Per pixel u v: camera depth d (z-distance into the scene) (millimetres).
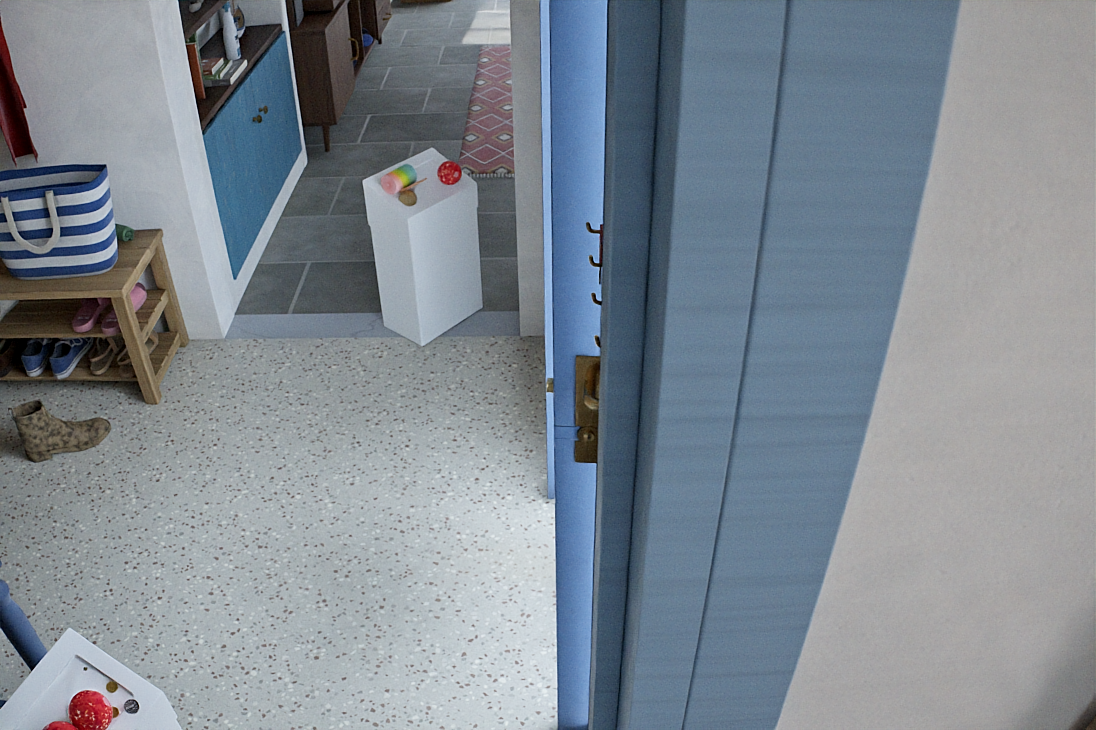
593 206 1178
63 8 2436
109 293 2605
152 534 2432
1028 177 247
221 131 3105
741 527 313
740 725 395
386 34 5900
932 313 275
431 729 1981
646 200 287
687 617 343
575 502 1502
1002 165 245
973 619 373
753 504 306
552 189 1168
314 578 2330
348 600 2275
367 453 2715
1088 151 241
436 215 2931
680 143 228
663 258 262
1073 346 284
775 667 367
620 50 258
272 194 3736
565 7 1026
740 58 215
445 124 4658
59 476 2602
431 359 3082
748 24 210
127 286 2634
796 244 246
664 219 258
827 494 304
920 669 395
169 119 2673
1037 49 223
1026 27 220
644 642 352
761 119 224
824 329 263
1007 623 377
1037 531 340
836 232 244
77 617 2183
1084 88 230
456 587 2316
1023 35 221
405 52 5591
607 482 360
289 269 3545
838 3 206
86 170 2588
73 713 1342
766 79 218
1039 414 302
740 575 329
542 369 3039
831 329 263
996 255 263
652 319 294
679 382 274
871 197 238
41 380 2978
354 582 2323
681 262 249
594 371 1334
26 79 2561
